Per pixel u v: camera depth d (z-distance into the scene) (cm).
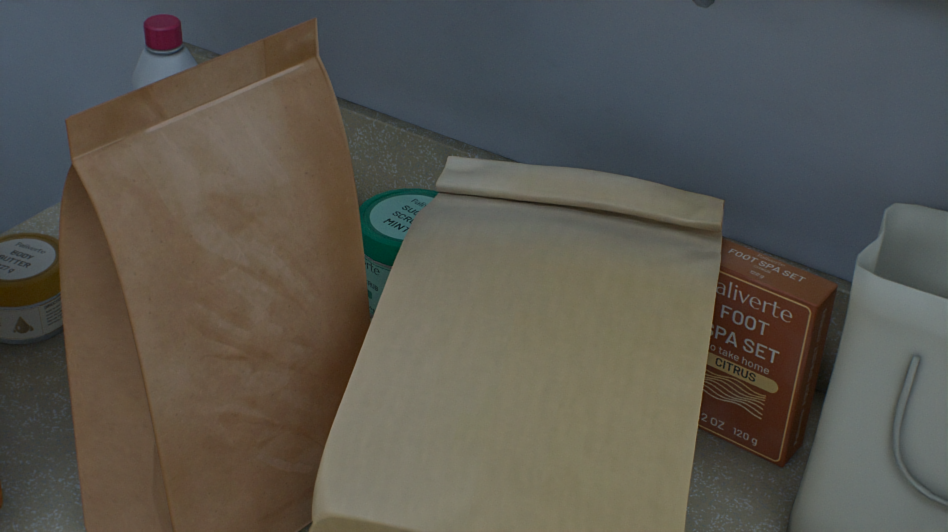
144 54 118.1
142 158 75.6
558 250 90.9
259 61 80.8
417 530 79.1
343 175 86.4
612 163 112.6
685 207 96.2
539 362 84.7
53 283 108.5
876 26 94.4
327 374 90.5
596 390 83.7
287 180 82.8
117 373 84.7
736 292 96.8
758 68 101.0
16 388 105.7
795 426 100.2
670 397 83.9
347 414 83.3
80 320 82.2
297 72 83.3
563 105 112.7
